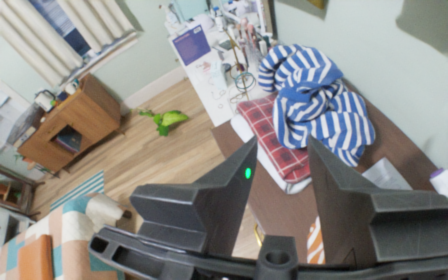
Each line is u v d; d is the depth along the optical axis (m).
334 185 0.069
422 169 0.336
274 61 0.400
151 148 1.839
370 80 0.463
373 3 0.316
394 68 0.363
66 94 1.475
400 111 0.406
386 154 0.388
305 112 0.333
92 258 0.893
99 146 2.154
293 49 0.383
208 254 0.064
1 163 1.825
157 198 0.057
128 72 1.946
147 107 2.227
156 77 2.148
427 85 0.295
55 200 1.933
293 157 0.399
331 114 0.329
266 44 0.690
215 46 1.075
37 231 0.961
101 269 0.896
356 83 0.526
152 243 0.066
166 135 1.698
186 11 1.327
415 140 0.391
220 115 0.761
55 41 1.242
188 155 1.656
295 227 0.380
